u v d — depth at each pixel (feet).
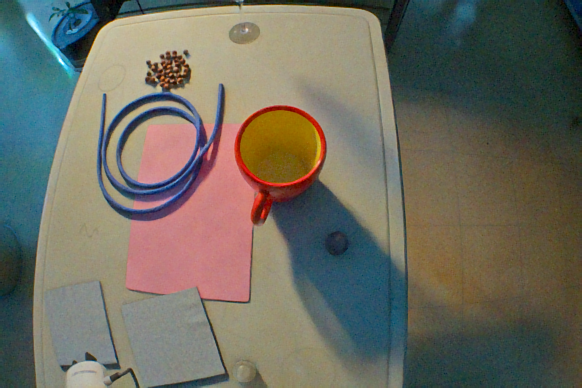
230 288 1.506
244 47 1.953
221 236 1.584
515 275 3.853
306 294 1.507
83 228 1.584
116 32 2.033
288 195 1.367
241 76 1.880
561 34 5.513
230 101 1.825
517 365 3.429
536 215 4.125
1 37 5.452
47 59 5.038
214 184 1.666
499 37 5.245
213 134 1.723
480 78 4.871
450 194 4.222
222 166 1.697
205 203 1.634
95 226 1.590
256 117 1.389
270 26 2.012
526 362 3.431
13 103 4.730
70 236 1.567
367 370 1.388
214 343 1.406
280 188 1.291
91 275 1.505
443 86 4.780
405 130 4.512
